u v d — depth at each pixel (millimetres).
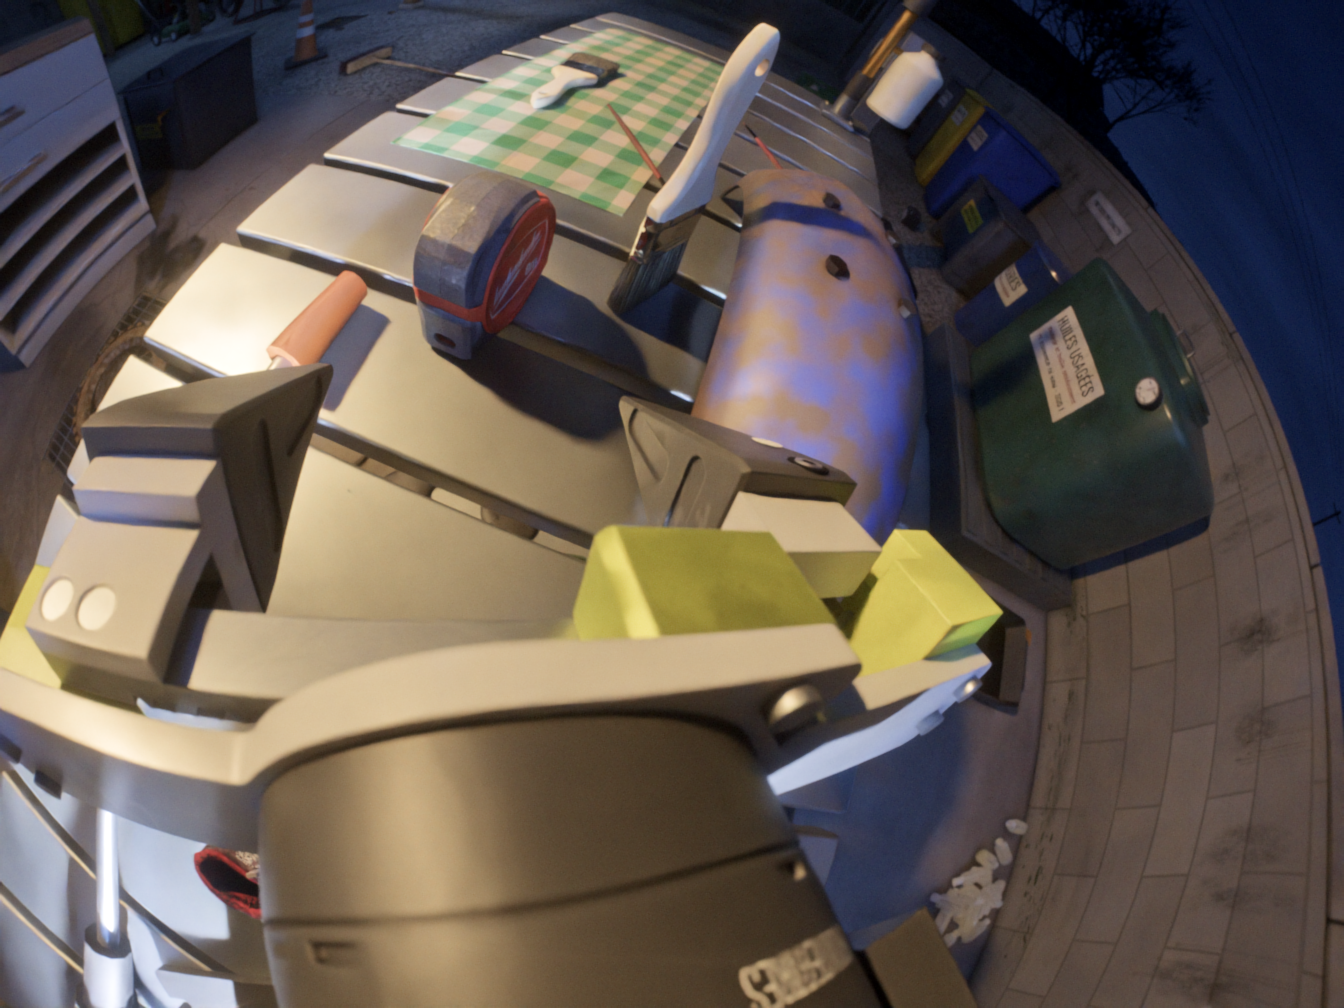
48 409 579
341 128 1234
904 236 2141
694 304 296
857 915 906
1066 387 1056
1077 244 1692
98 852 62
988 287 1761
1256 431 626
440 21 1791
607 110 362
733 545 50
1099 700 1119
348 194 244
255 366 192
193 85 621
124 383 157
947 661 66
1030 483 1148
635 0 2834
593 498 229
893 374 174
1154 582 1051
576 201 299
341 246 230
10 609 382
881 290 178
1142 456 798
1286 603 410
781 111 498
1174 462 721
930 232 2330
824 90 2559
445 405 220
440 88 314
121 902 63
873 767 1065
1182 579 925
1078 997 408
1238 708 502
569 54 401
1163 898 405
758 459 76
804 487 77
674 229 228
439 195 265
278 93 1222
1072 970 526
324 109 1249
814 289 175
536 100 324
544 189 295
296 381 69
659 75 434
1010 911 966
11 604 388
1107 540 1089
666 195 200
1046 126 1876
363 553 186
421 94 304
